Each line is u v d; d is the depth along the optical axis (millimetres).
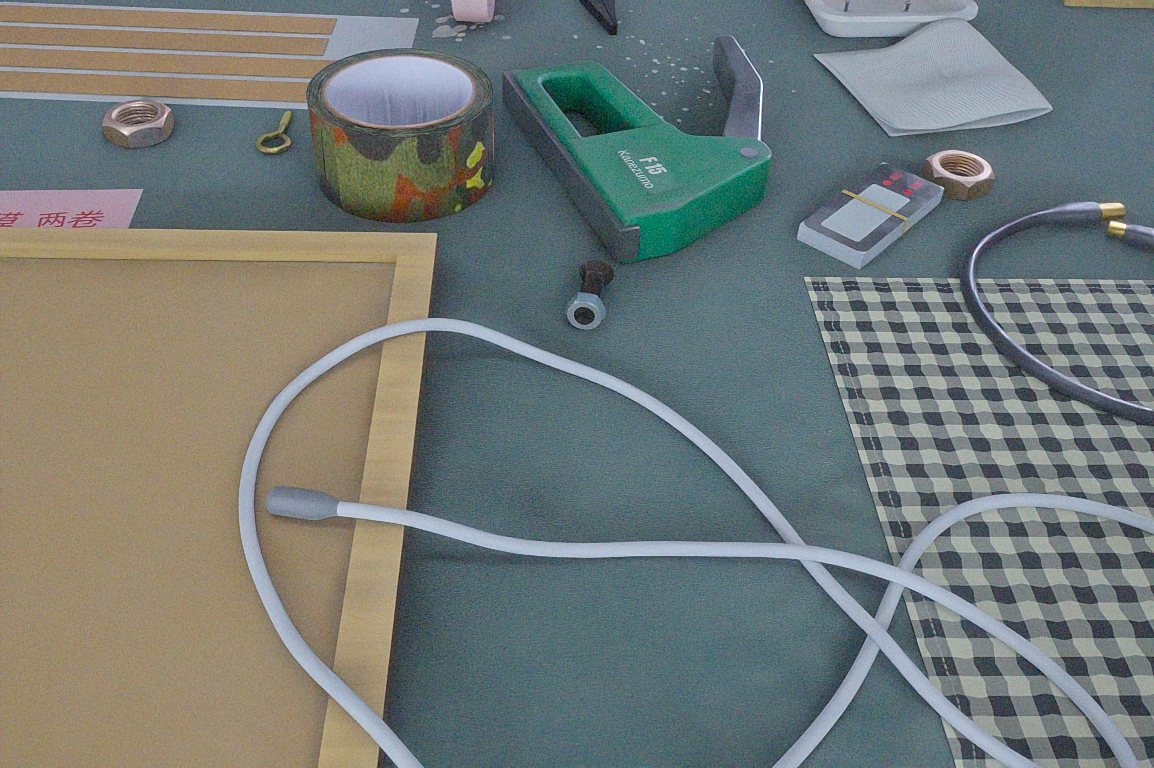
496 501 438
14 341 474
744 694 377
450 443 460
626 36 759
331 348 479
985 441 473
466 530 401
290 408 450
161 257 521
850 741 365
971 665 388
